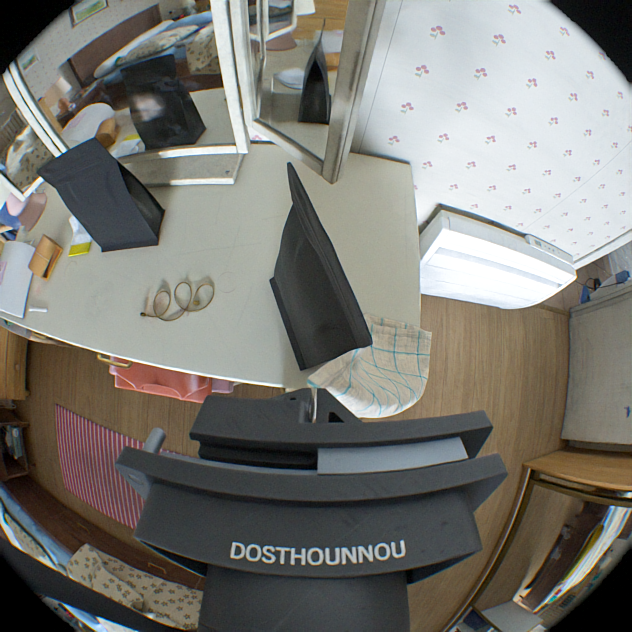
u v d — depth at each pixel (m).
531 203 0.471
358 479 0.053
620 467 0.376
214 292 0.393
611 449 0.626
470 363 1.160
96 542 0.662
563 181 0.346
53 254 0.381
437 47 0.197
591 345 0.994
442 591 0.846
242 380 0.371
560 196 0.395
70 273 0.383
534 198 0.449
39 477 0.810
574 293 1.314
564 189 0.366
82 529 0.690
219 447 0.072
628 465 0.324
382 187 0.450
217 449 0.071
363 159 0.462
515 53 0.135
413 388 0.329
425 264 0.714
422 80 0.272
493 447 1.078
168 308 0.384
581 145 0.221
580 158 0.253
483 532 0.960
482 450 1.073
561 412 1.130
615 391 0.692
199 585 0.716
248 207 0.425
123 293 0.383
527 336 1.211
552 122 0.224
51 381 0.990
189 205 0.421
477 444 0.066
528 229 0.577
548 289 0.698
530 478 0.949
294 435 0.066
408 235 0.432
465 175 0.469
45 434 0.908
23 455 0.725
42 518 0.492
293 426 0.069
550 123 0.230
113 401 1.019
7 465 0.544
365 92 0.324
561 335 1.234
